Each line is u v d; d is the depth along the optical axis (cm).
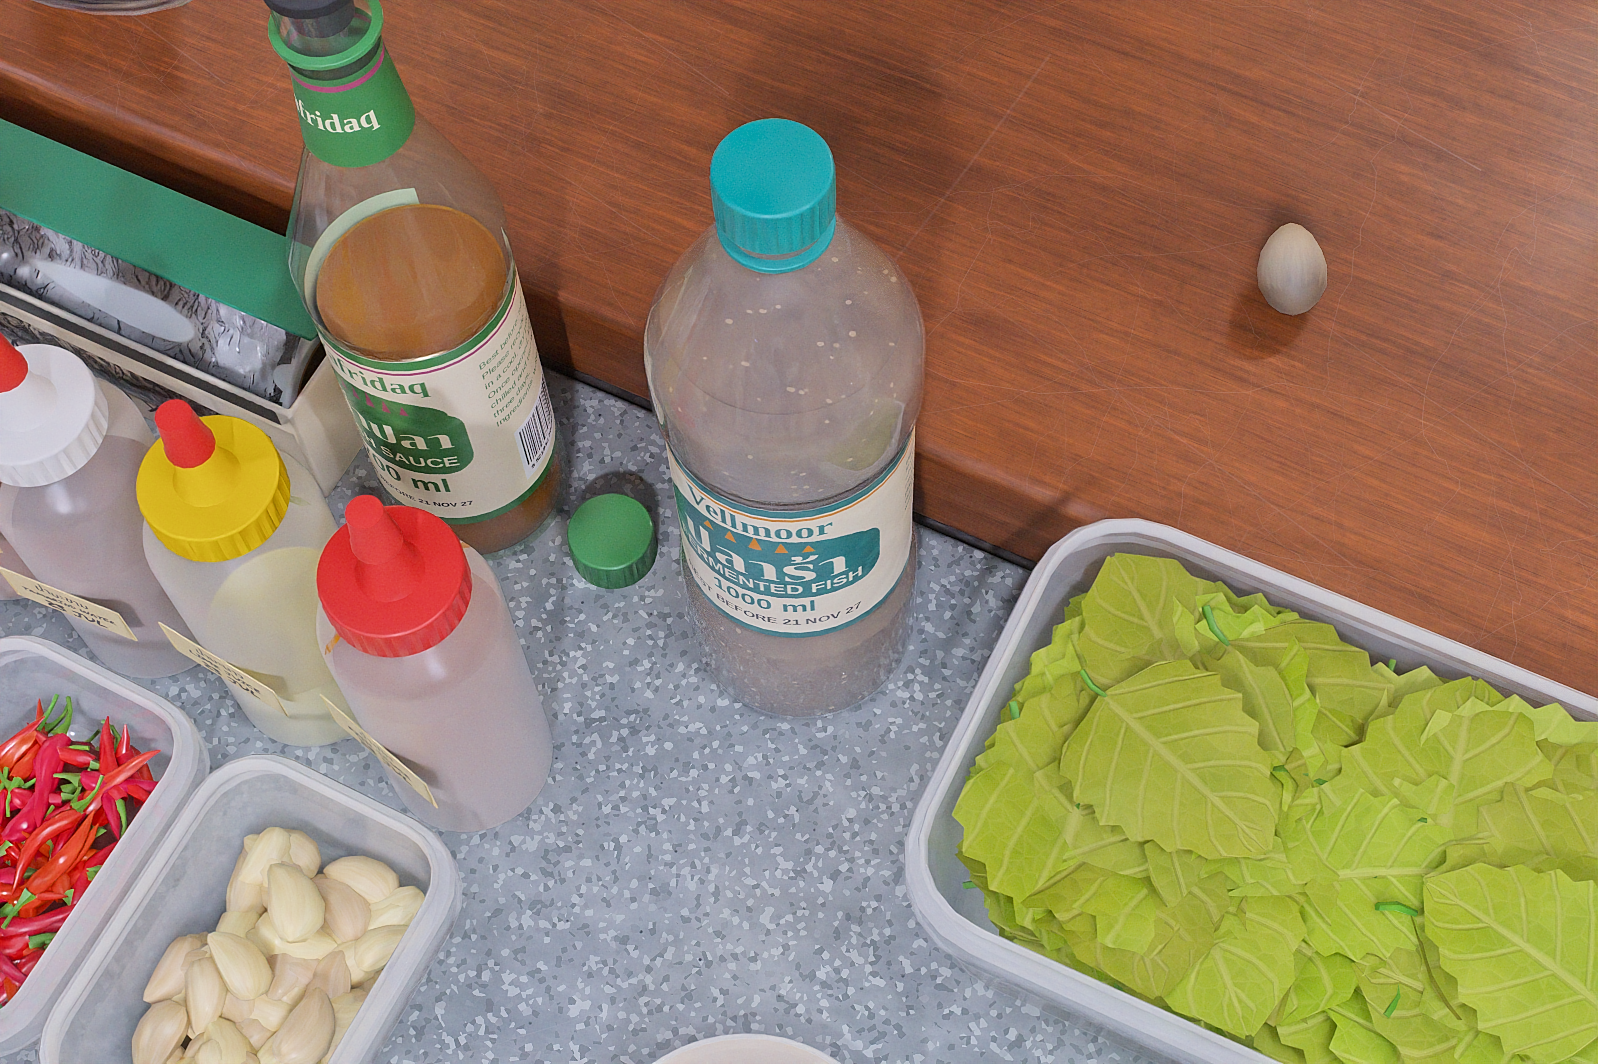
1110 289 81.8
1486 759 69.6
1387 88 85.8
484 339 71.5
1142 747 69.2
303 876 73.7
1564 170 83.7
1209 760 68.7
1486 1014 65.2
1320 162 84.2
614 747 79.9
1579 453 78.0
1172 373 80.1
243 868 75.4
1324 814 69.1
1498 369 79.7
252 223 83.4
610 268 83.0
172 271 80.3
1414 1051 65.4
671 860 77.9
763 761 79.5
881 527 69.3
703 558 71.5
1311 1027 66.5
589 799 79.0
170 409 64.8
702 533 69.7
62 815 74.9
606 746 80.0
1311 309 81.2
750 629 74.0
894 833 78.1
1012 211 83.6
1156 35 87.3
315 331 78.9
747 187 56.8
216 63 88.2
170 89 87.7
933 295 82.0
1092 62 86.8
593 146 85.6
